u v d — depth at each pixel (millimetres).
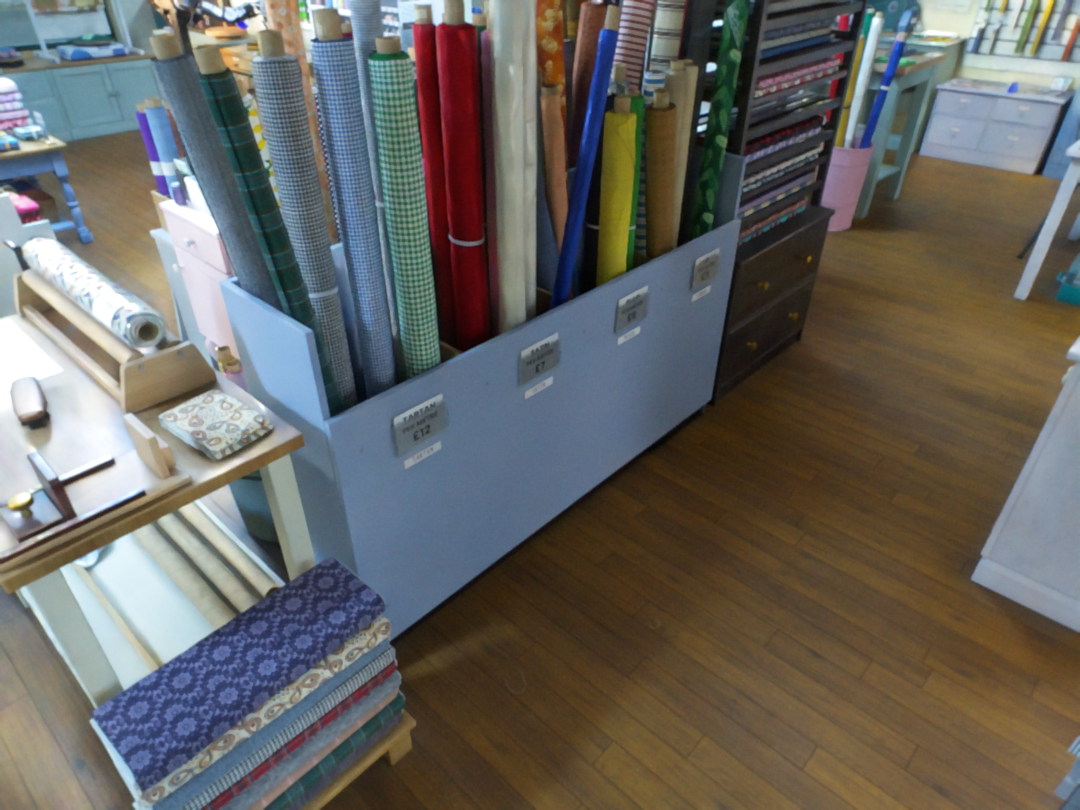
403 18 3628
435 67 1664
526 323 1817
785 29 2416
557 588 2144
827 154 2940
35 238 1756
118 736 1230
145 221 4611
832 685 1884
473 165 1623
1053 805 1644
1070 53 5399
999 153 5580
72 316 1608
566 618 2053
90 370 1580
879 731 1782
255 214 1283
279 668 1334
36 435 1421
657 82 2089
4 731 1776
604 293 2004
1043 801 1651
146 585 1864
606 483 2534
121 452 1378
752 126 2660
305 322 1428
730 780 1678
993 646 1990
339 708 1489
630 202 2017
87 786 1665
